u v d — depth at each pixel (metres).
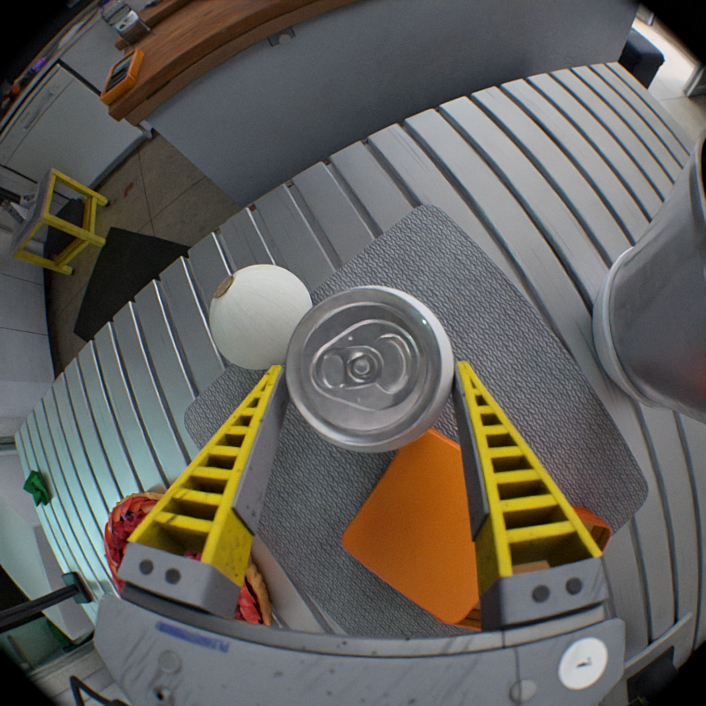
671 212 0.105
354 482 0.280
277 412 0.127
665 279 0.117
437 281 0.280
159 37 0.386
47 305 1.504
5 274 1.122
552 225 0.266
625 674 0.177
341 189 0.310
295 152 0.767
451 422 0.269
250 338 0.229
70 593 0.328
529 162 0.274
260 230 0.331
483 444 0.095
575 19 0.452
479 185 0.282
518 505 0.077
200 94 0.474
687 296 0.098
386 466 0.276
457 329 0.274
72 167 1.199
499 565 0.064
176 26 0.379
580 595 0.052
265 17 0.351
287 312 0.233
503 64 0.655
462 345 0.272
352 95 0.650
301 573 0.282
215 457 0.102
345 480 0.282
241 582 0.084
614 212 0.255
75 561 0.360
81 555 0.354
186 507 0.090
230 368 0.311
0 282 1.077
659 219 0.124
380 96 0.683
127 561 0.067
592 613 0.052
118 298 1.352
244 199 0.845
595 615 0.051
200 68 0.399
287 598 0.287
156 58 0.368
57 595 0.301
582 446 0.243
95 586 0.346
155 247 1.326
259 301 0.226
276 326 0.231
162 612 0.062
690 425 0.219
